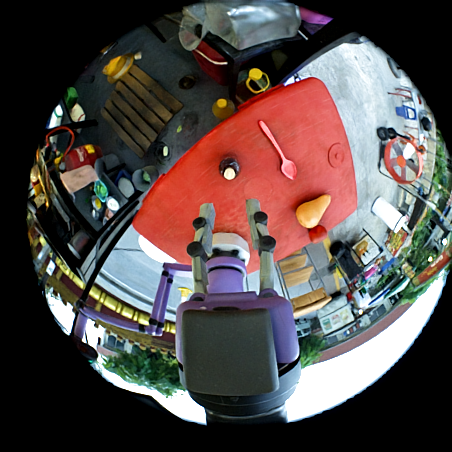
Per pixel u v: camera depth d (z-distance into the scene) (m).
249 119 0.213
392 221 1.132
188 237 0.369
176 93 0.488
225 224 0.352
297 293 3.312
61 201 0.169
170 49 0.255
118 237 0.752
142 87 0.377
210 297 0.058
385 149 0.897
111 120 0.431
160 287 0.249
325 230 0.342
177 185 0.277
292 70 0.222
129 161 0.670
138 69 0.272
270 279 0.075
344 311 3.527
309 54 0.118
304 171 0.283
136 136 0.565
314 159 0.266
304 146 0.248
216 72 0.341
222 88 0.514
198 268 0.079
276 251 0.439
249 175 0.282
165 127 0.603
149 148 0.657
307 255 1.635
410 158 0.557
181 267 0.326
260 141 0.241
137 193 0.668
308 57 0.131
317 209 0.287
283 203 0.330
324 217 0.373
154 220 0.325
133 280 2.396
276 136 0.236
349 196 0.335
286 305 0.050
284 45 0.117
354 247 1.881
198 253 0.087
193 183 0.279
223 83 0.467
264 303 0.052
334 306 4.051
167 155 0.709
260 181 0.291
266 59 0.288
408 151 0.500
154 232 0.349
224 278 0.271
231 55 0.132
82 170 0.277
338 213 0.370
